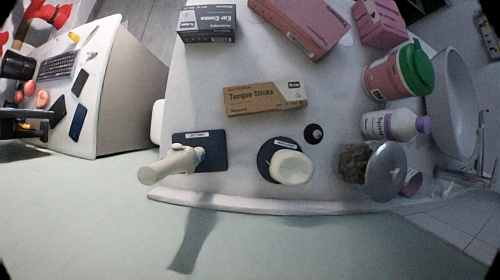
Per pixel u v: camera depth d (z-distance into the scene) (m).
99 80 0.490
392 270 0.145
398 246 0.196
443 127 0.303
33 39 0.468
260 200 0.375
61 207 0.183
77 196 0.242
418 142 0.405
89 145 0.502
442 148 0.344
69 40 0.459
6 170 0.153
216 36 0.338
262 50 0.372
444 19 0.588
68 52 0.453
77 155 0.501
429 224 0.229
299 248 0.225
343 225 0.296
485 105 0.395
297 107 0.358
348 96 0.386
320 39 0.305
